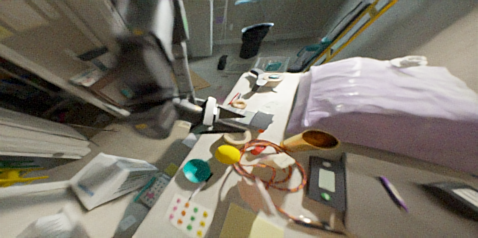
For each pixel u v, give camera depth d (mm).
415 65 314
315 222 253
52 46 961
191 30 2251
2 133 945
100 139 1611
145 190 878
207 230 292
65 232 303
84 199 569
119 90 1623
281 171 338
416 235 205
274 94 543
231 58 2320
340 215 259
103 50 1104
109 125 1778
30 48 879
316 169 309
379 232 216
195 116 195
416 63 316
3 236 354
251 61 2064
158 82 131
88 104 2432
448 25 458
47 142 1155
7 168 1304
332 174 290
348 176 276
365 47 818
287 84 566
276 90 557
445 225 205
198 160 404
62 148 1230
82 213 549
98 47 1158
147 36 119
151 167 1056
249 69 1909
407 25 614
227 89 1697
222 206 317
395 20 700
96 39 1165
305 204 283
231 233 276
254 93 578
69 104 2610
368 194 250
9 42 799
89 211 577
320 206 275
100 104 1487
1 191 479
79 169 1348
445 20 475
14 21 780
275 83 543
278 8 2000
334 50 1140
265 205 219
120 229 552
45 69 978
